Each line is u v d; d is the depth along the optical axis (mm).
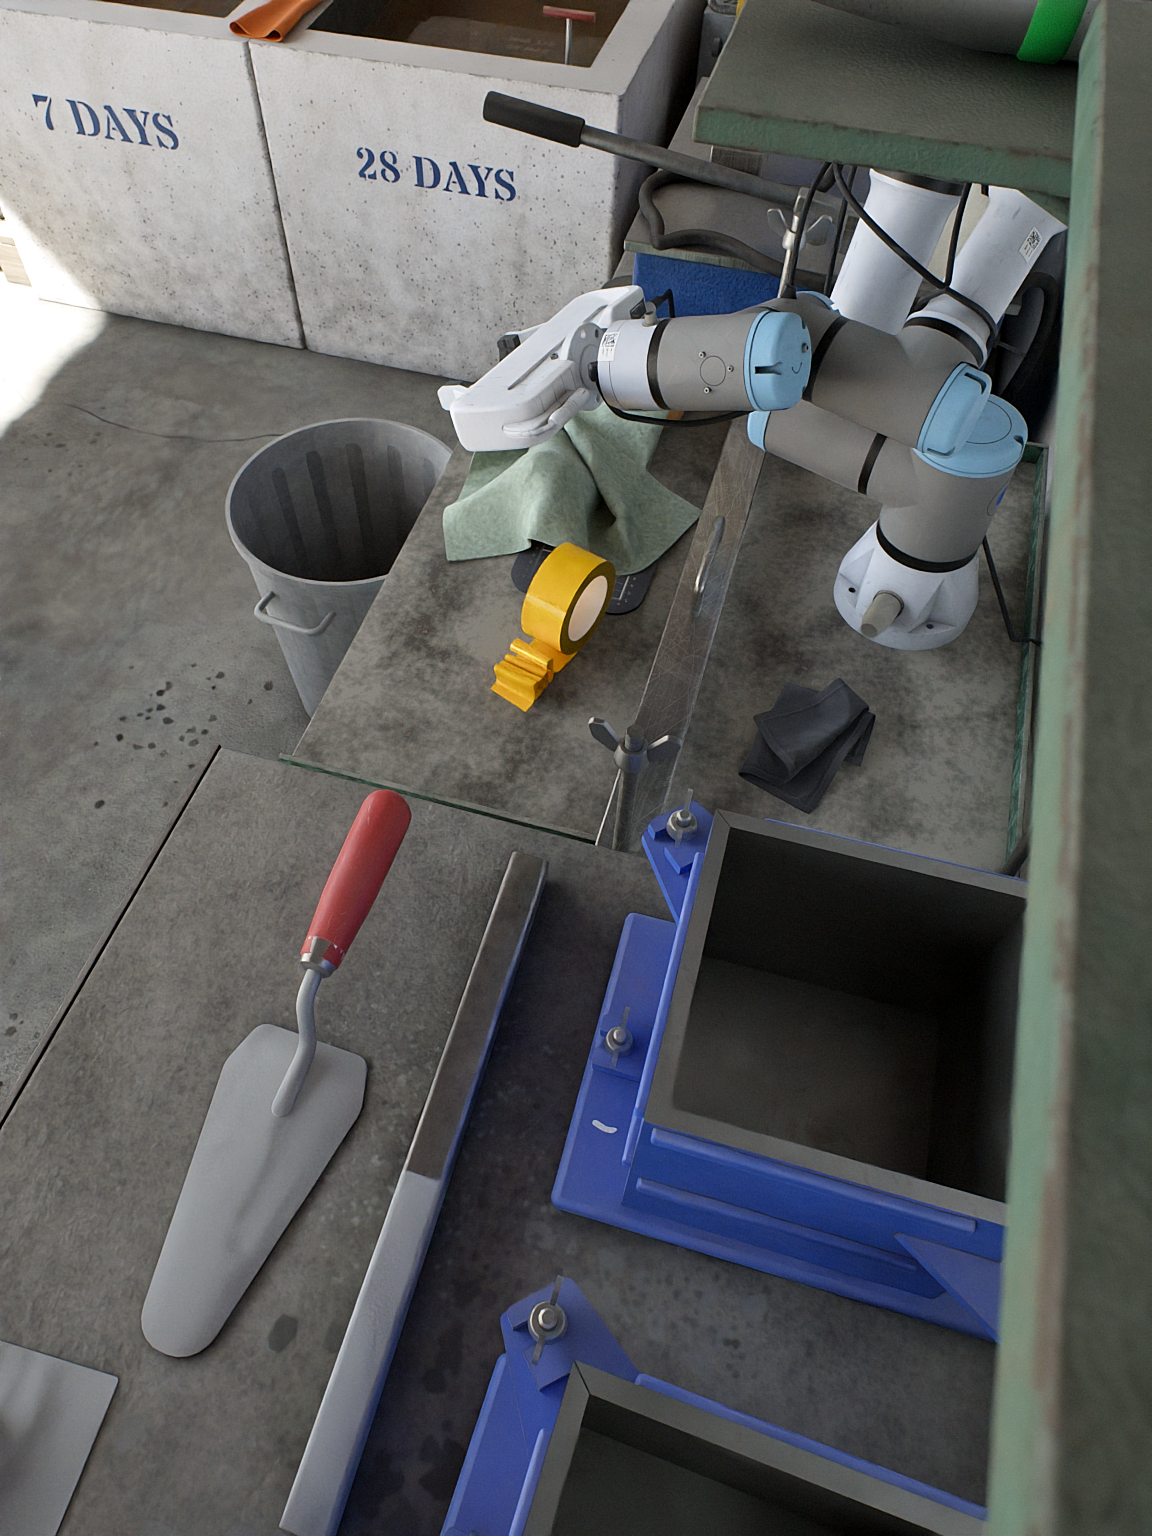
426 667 1004
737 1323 580
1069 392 188
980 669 999
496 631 1028
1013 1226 115
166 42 1993
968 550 941
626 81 1856
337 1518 516
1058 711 146
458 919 715
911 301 885
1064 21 386
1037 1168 113
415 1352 574
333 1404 539
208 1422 556
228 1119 640
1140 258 199
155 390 2386
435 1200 593
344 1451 528
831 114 394
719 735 959
